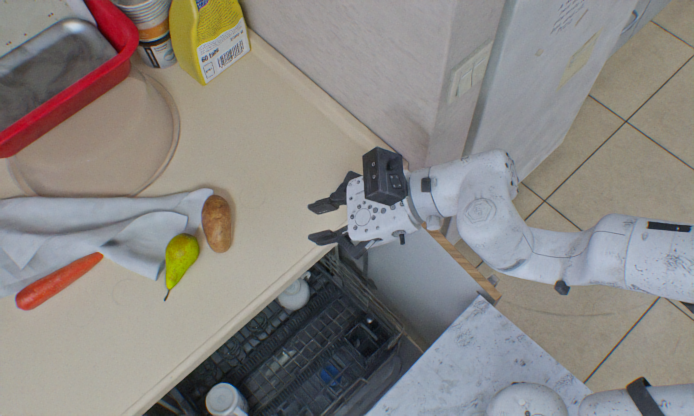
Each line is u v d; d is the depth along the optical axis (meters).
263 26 1.277
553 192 2.165
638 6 2.064
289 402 1.590
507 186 0.812
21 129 1.025
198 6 1.164
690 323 1.953
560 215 2.124
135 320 1.089
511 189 0.830
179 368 1.048
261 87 1.301
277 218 1.168
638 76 2.370
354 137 1.238
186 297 1.105
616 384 1.877
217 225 1.107
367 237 0.910
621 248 0.694
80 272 1.105
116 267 1.133
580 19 1.310
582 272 0.755
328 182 1.199
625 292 2.001
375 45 0.992
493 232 0.770
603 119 2.289
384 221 0.897
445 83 0.935
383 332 1.614
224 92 1.297
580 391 1.053
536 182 2.181
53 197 1.166
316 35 1.124
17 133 1.025
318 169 1.212
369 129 1.218
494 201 0.787
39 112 1.036
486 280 1.150
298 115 1.268
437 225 0.872
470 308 1.119
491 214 0.775
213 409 1.477
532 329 1.956
